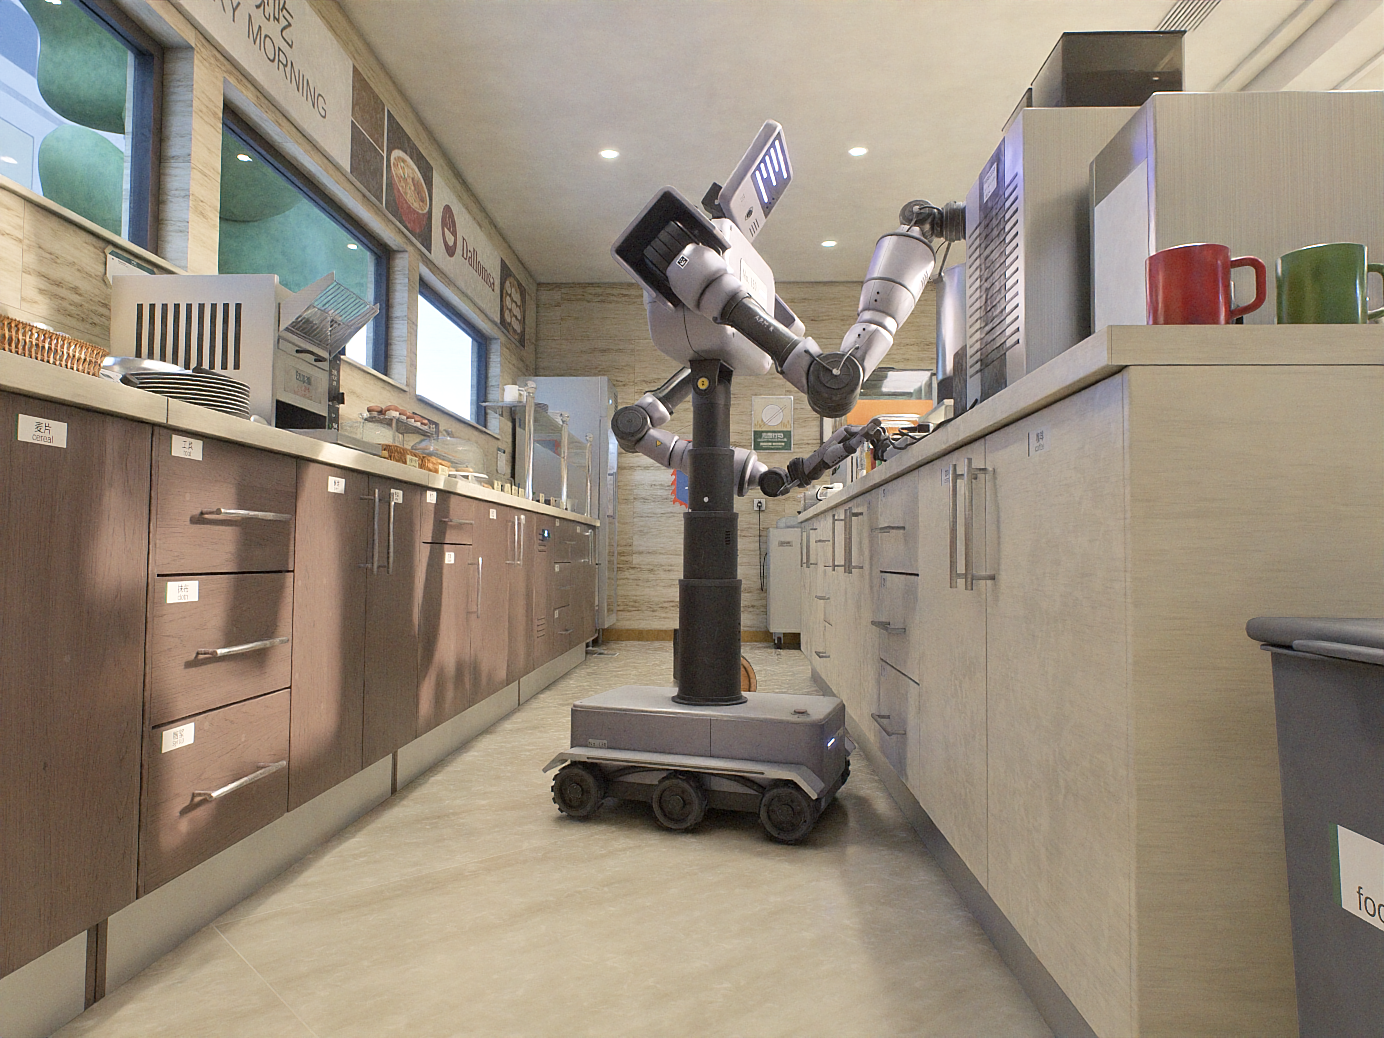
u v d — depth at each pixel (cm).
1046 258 145.3
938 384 245.1
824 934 158.9
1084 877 100.3
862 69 404.7
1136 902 87.9
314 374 234.7
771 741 216.8
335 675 199.1
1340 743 70.5
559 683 469.0
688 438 710.8
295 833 193.6
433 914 166.4
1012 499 126.7
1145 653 88.8
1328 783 72.1
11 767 109.4
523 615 379.9
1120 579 91.5
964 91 423.0
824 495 368.5
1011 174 152.2
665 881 184.2
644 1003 133.9
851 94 426.6
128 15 247.4
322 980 140.3
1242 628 88.6
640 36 380.3
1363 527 88.5
